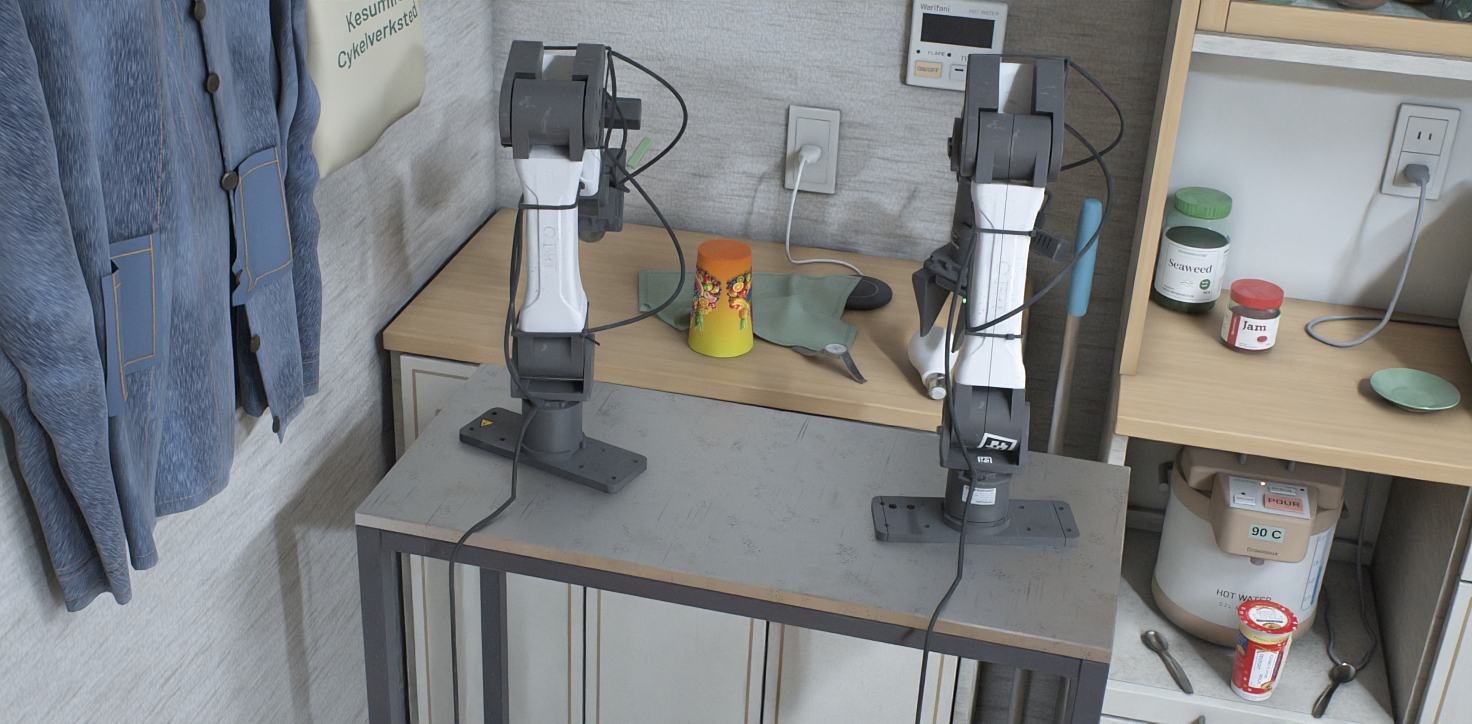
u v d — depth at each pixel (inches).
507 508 67.48
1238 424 76.99
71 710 61.95
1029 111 65.74
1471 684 78.98
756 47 90.98
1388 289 87.90
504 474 69.73
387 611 69.15
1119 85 87.28
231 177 61.54
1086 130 88.72
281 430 69.16
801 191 94.02
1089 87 87.69
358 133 71.85
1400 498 89.66
